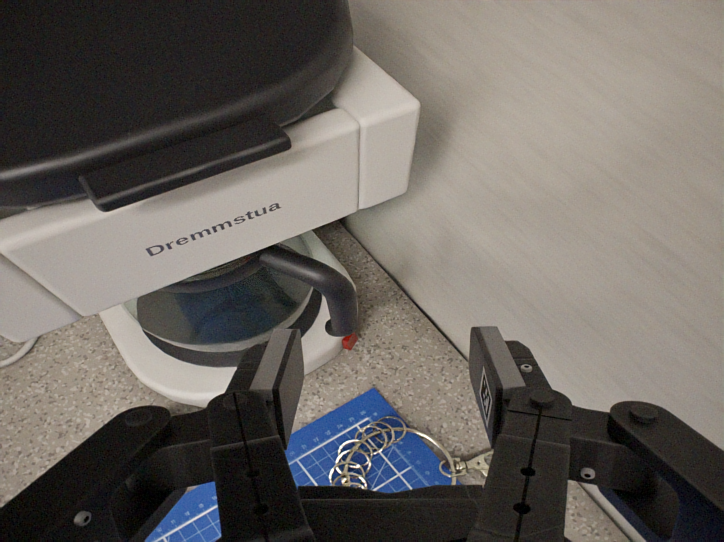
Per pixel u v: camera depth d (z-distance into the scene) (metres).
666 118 0.178
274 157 0.200
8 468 0.403
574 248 0.256
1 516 0.093
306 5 0.201
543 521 0.083
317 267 0.311
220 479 0.094
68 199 0.173
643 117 0.185
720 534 0.091
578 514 0.391
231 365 0.406
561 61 0.201
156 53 0.185
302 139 0.202
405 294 0.502
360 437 0.416
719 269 0.194
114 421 0.119
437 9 0.242
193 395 0.397
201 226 0.214
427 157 0.324
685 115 0.172
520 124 0.239
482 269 0.346
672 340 0.235
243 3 0.201
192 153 0.169
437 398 0.436
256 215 0.225
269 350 0.150
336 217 0.259
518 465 0.095
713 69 0.157
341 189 0.239
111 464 0.105
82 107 0.170
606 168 0.212
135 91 0.174
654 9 0.161
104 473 0.103
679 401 0.255
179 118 0.168
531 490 0.089
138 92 0.174
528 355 0.150
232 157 0.169
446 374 0.448
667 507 0.113
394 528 0.089
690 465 0.100
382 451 0.410
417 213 0.380
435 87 0.277
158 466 0.118
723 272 0.193
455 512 0.092
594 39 0.184
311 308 0.433
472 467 0.400
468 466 0.399
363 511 0.093
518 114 0.236
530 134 0.237
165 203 0.192
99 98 0.172
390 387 0.441
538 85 0.217
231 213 0.216
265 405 0.123
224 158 0.168
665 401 0.264
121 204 0.163
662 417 0.115
